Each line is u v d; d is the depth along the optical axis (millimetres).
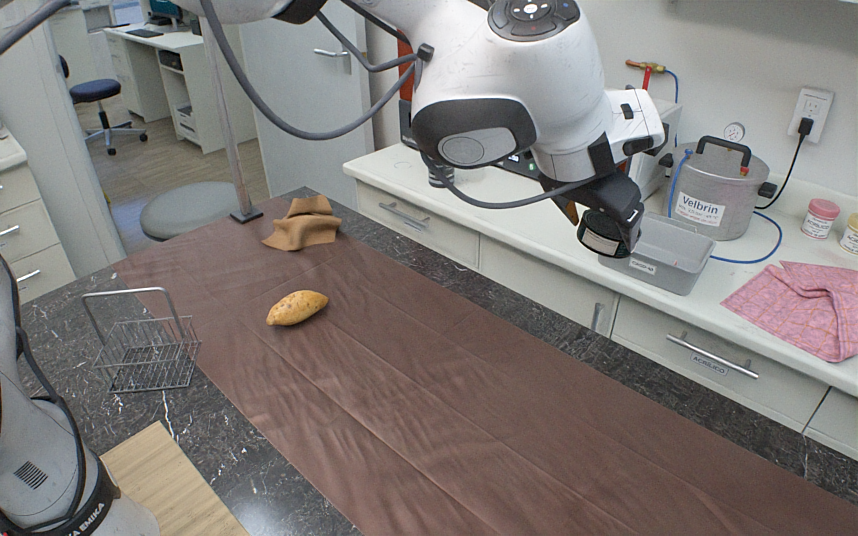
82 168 1840
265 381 785
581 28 374
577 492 650
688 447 714
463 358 849
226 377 786
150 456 639
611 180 537
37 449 374
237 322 897
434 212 1188
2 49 202
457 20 455
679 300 893
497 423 740
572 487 656
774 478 669
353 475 656
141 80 3855
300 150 2278
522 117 414
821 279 950
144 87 3896
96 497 449
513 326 923
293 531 586
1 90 1512
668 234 1006
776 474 674
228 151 1123
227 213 1560
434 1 452
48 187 1765
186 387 763
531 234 1066
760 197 1228
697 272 862
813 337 799
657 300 903
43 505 394
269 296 965
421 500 632
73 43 4332
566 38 367
